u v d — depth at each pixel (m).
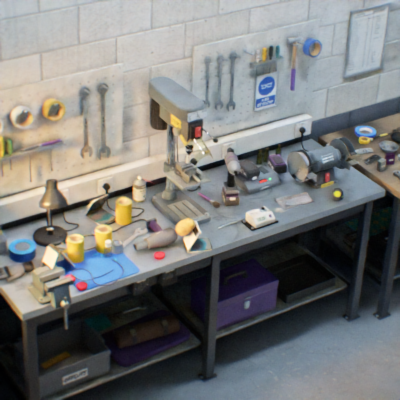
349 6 6.100
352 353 6.115
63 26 5.080
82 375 5.427
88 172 5.562
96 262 5.188
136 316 5.945
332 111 6.412
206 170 6.000
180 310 6.017
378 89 6.561
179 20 5.455
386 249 6.197
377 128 6.542
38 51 5.063
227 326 5.902
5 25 4.901
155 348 5.672
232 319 5.900
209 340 5.720
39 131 5.246
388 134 6.484
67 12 5.058
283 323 6.313
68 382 5.392
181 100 5.274
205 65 5.660
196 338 5.812
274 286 5.978
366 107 6.572
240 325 5.928
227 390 5.794
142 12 5.302
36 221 5.470
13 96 5.071
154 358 5.653
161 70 5.534
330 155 5.866
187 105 5.232
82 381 5.451
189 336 5.790
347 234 6.654
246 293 5.868
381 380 5.933
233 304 5.848
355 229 6.816
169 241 5.314
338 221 6.919
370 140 6.397
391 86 6.617
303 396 5.787
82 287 4.987
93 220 5.490
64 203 4.966
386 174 6.073
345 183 5.963
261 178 5.860
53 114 5.248
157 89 5.368
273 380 5.883
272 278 5.979
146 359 5.643
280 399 5.757
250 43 5.771
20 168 5.280
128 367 5.582
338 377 5.934
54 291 4.808
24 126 5.104
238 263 6.430
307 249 6.628
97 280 5.065
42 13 4.985
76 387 5.431
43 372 5.505
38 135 5.253
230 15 5.631
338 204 5.771
